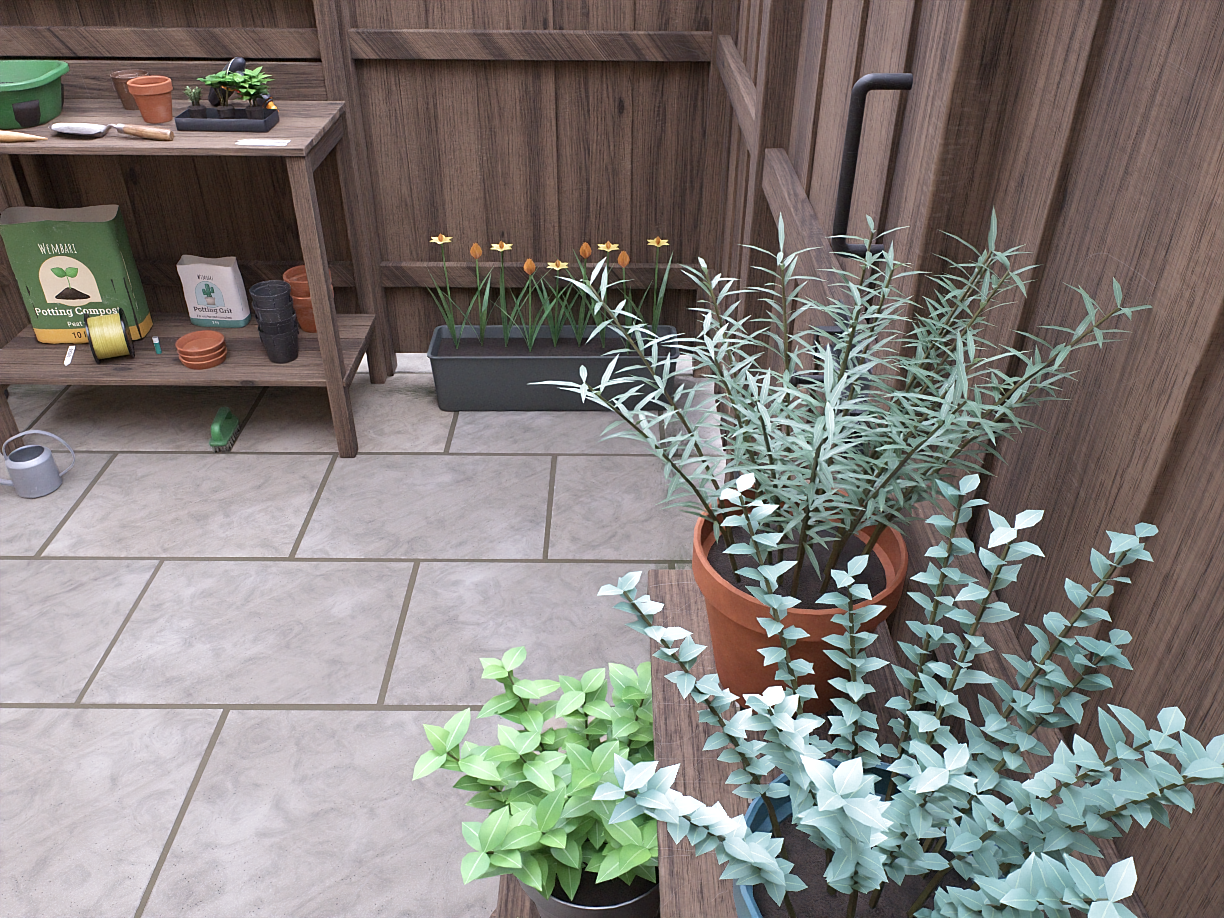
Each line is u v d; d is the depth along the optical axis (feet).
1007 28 2.351
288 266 9.596
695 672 2.620
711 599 2.306
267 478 8.705
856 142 2.961
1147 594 1.843
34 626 7.132
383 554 7.839
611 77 8.722
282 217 9.463
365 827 5.765
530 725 2.943
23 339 9.124
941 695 1.572
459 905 5.364
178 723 6.400
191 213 9.414
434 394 9.942
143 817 5.810
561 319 10.066
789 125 5.633
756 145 5.752
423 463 8.917
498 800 2.859
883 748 1.760
